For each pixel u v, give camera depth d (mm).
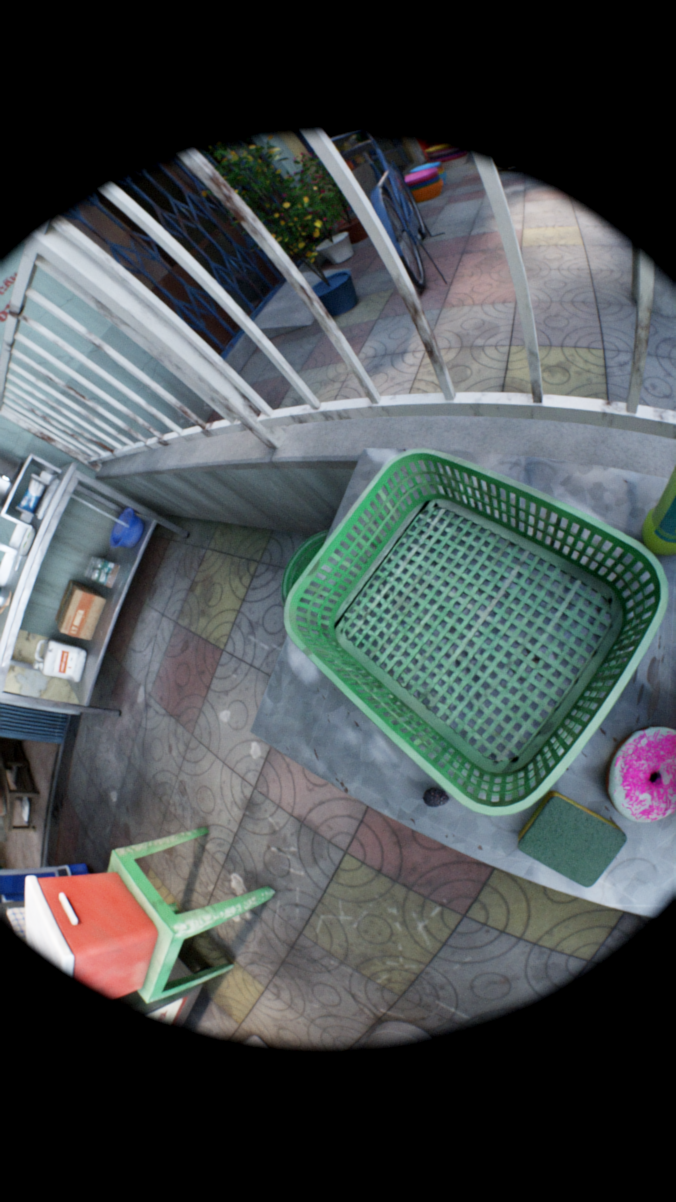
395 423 639
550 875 237
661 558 277
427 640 398
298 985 729
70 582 1609
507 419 514
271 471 873
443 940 630
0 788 1911
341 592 460
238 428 791
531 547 361
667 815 196
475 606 376
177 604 1659
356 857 850
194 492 1327
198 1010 812
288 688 475
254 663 1279
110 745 1644
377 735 390
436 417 592
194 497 1403
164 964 577
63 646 1512
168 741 1398
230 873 1024
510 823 282
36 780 2191
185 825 1201
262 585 1386
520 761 298
